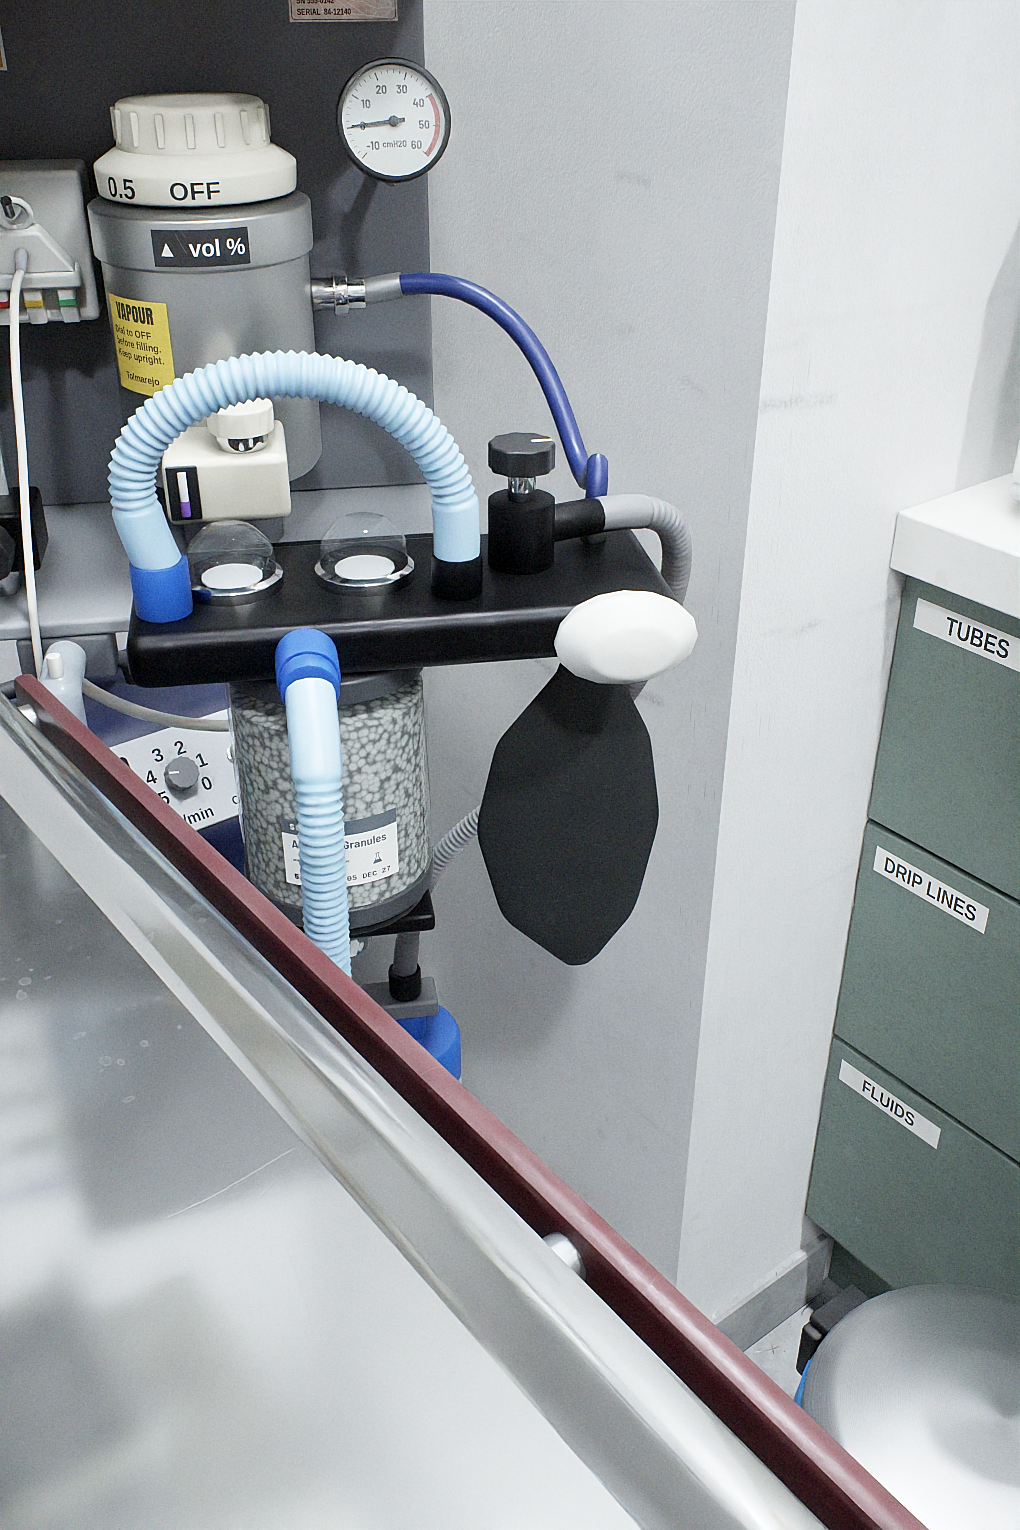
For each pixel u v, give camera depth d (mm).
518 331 780
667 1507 295
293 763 608
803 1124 1333
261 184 721
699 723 1024
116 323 757
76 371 858
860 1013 1249
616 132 904
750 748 1027
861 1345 1011
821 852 1149
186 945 448
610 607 663
